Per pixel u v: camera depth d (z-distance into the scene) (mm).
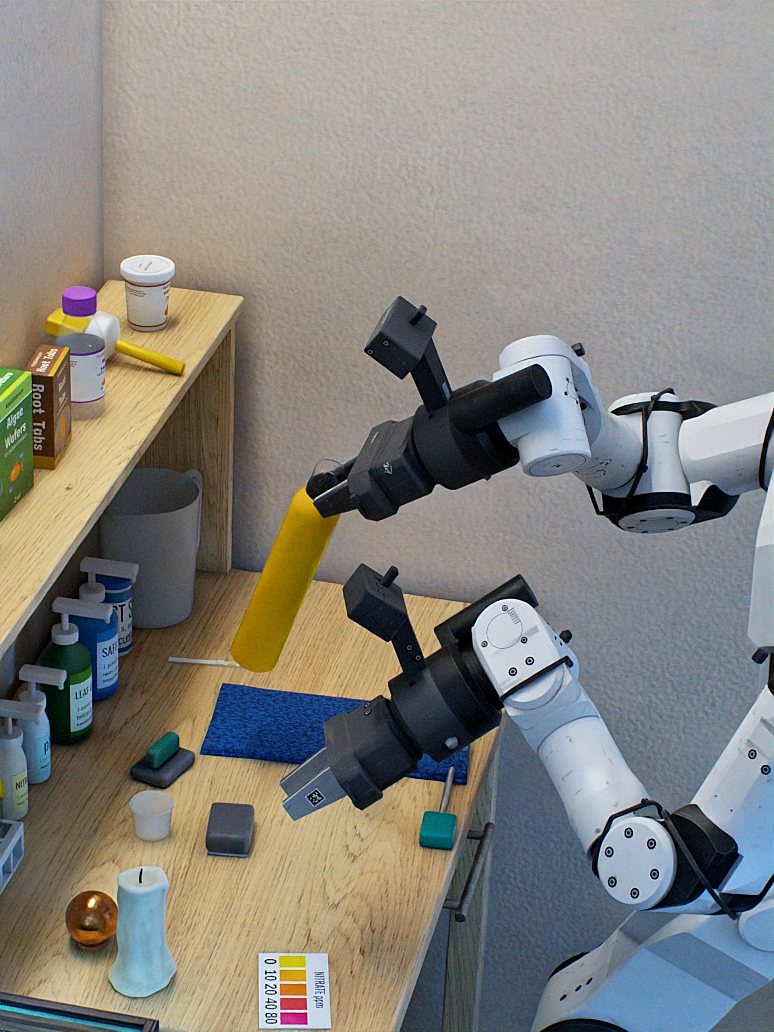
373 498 2499
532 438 2419
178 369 2748
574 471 2596
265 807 2672
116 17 2857
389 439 2537
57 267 2828
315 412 3021
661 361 2899
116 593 2882
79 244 2894
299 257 2938
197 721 2811
